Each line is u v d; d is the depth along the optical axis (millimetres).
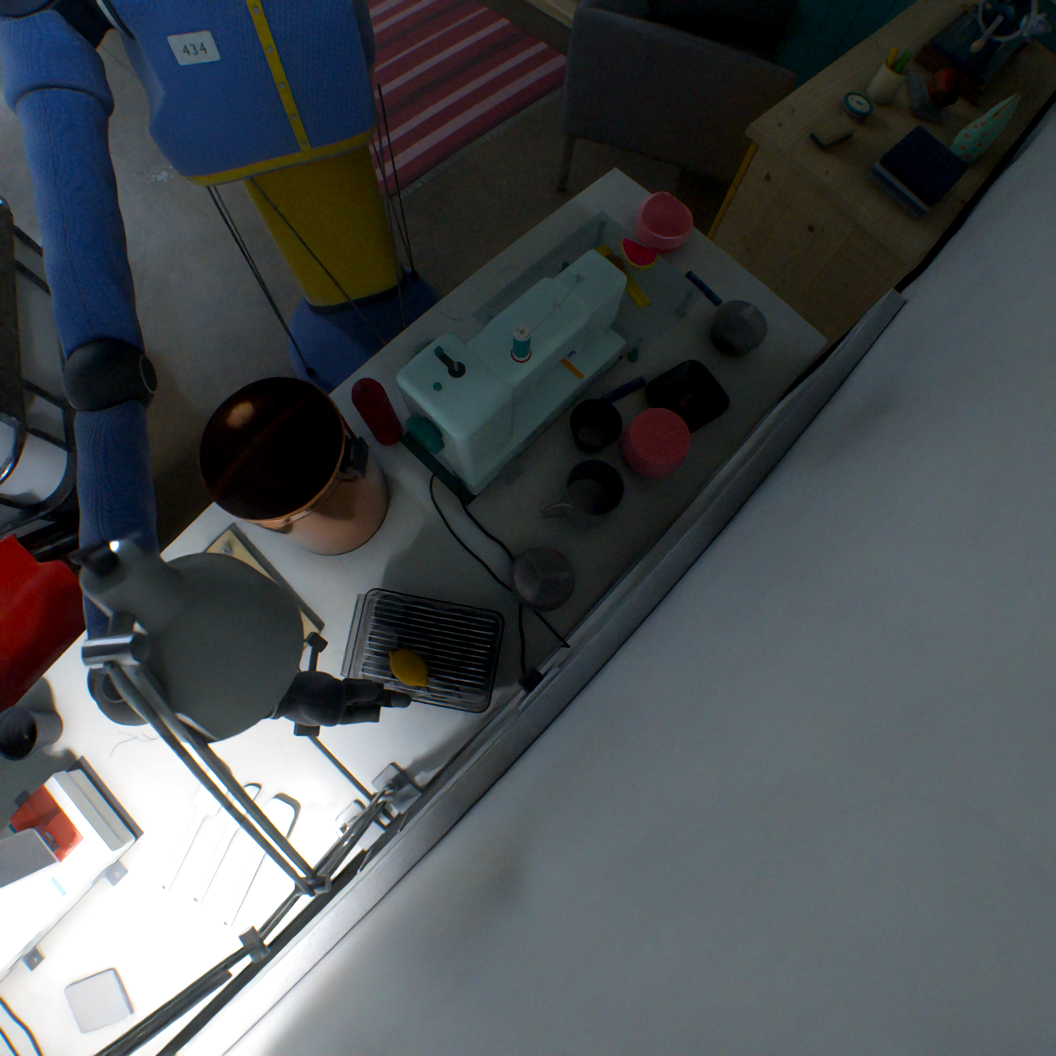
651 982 170
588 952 217
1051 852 98
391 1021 310
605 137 1727
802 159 1087
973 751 139
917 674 188
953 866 116
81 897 769
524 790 557
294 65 718
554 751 593
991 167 1153
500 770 722
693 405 1012
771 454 856
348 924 658
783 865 169
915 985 100
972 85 1167
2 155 1922
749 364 1089
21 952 697
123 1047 348
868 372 762
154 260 1851
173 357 1770
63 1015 720
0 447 1110
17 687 1085
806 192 1139
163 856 801
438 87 2129
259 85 718
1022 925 92
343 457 692
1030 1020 77
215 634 325
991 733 138
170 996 748
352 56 753
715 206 2089
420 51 2178
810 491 543
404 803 852
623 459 1020
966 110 1197
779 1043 114
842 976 117
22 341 1261
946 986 95
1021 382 285
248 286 1851
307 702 622
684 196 2087
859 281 1212
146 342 1775
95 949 752
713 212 2081
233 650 331
